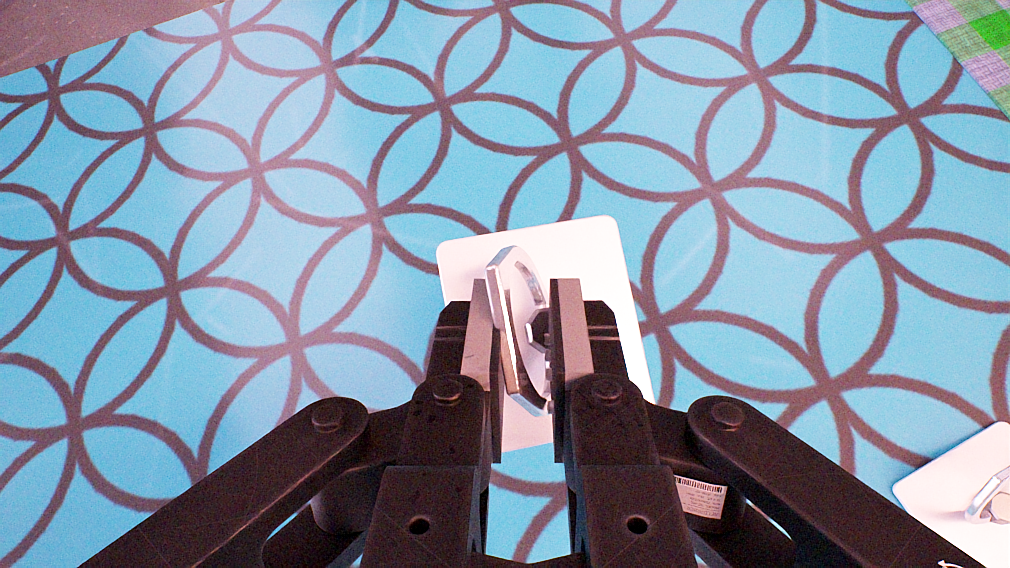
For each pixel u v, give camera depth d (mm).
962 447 252
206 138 356
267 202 335
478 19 372
